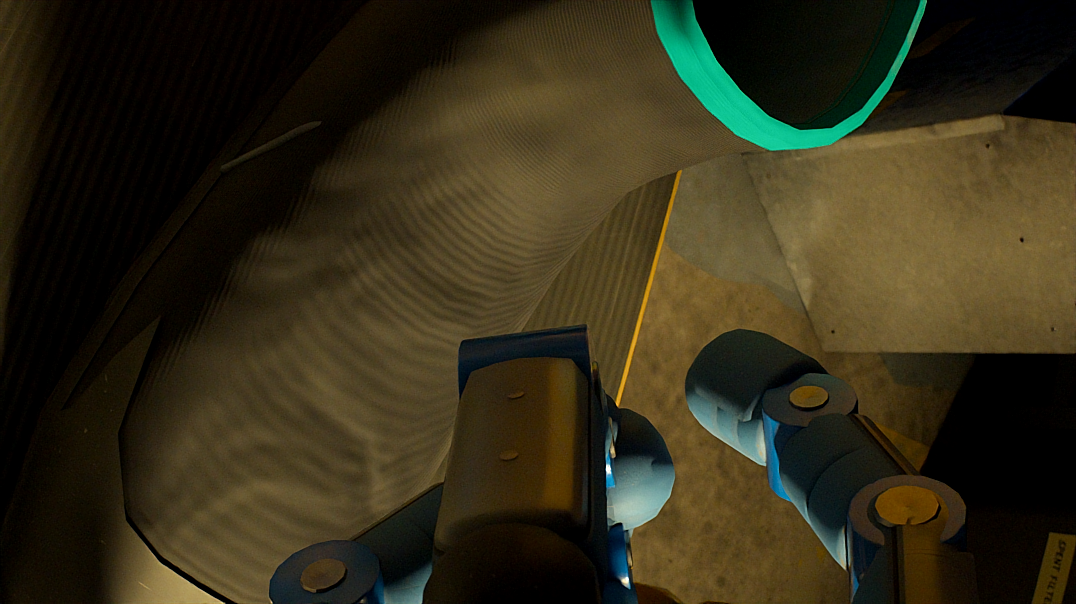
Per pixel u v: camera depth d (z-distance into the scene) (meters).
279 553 0.346
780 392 0.223
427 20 0.347
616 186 0.346
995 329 1.607
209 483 0.335
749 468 1.791
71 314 0.376
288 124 0.363
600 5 0.298
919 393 1.992
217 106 0.403
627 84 0.303
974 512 1.847
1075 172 1.404
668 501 1.710
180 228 0.372
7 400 0.365
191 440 0.332
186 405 0.331
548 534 0.135
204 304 0.334
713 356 0.235
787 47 0.349
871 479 0.198
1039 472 2.164
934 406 2.012
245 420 0.336
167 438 0.330
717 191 1.768
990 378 2.088
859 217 1.687
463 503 0.142
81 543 0.328
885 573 0.179
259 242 0.337
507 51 0.325
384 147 0.339
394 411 0.354
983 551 1.804
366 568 0.199
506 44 0.325
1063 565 1.685
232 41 0.406
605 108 0.315
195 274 0.339
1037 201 1.463
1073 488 2.220
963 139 1.498
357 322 0.345
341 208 0.339
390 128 0.339
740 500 1.781
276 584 0.199
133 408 0.329
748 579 1.786
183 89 0.397
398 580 0.200
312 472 0.346
